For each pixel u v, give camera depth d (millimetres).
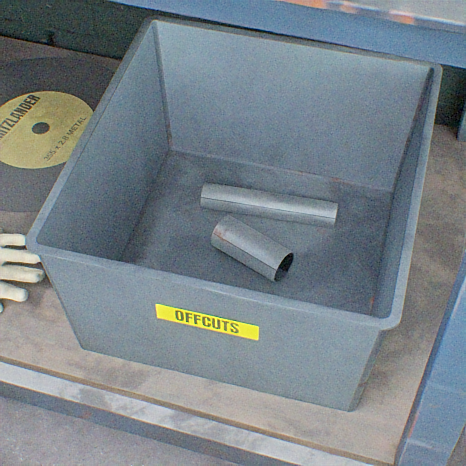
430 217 1265
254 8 538
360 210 1268
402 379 1091
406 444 906
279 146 1288
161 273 900
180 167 1323
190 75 1233
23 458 1250
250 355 1001
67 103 1409
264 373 1030
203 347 1016
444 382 792
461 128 1347
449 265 1208
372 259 1209
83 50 1559
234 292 885
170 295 934
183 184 1300
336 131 1238
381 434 1042
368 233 1240
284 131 1264
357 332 894
